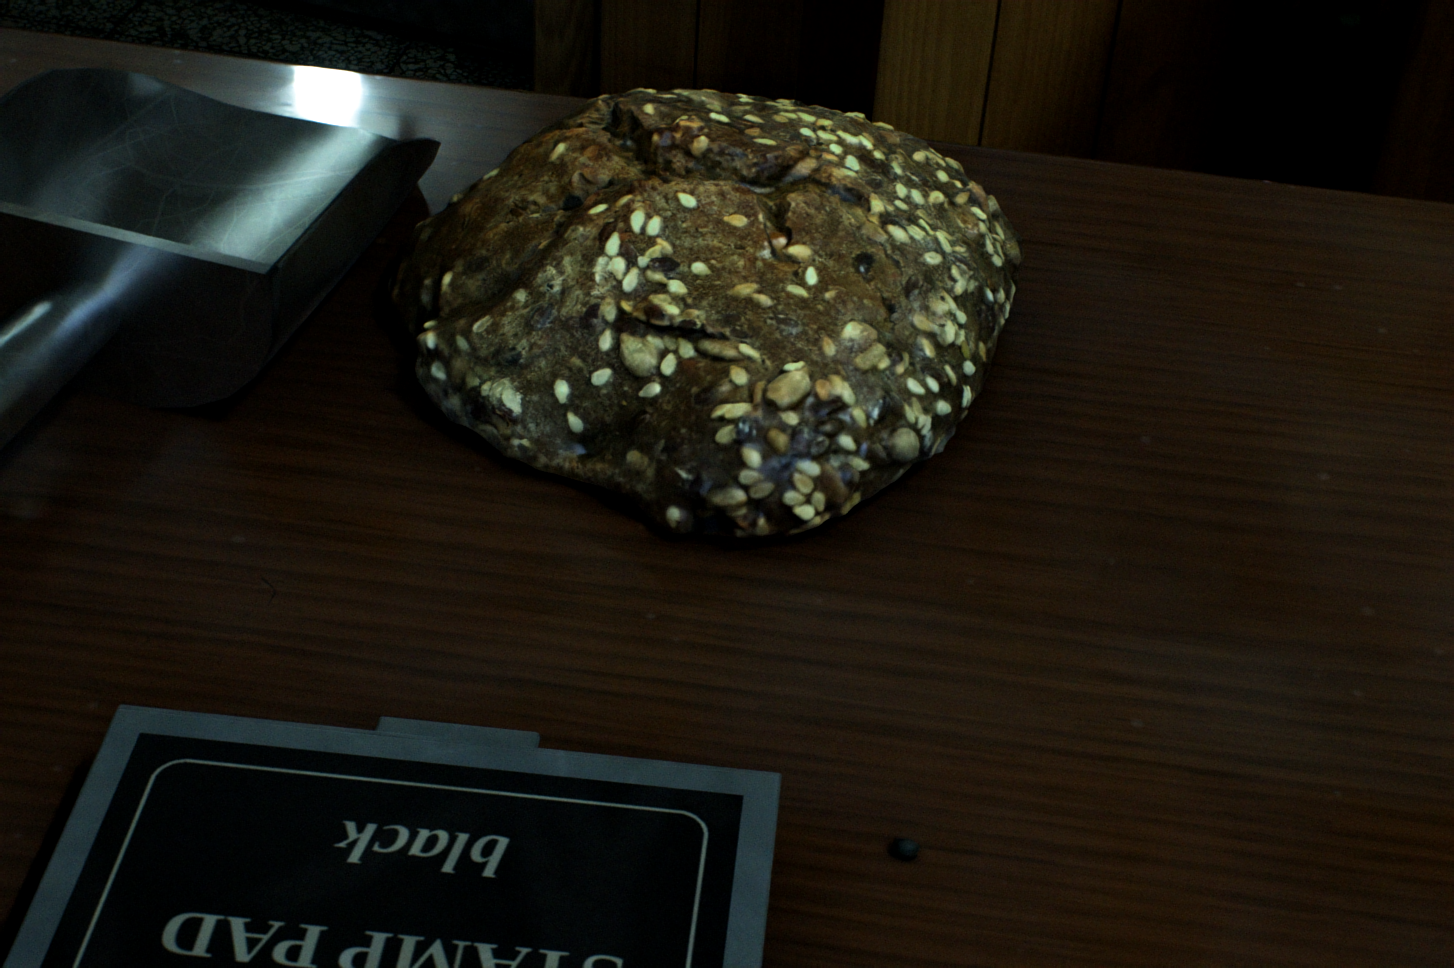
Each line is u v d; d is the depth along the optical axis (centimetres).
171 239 45.2
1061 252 47.4
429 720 35.4
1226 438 42.6
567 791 32.3
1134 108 160.2
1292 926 33.2
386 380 42.4
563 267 40.4
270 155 48.0
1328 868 34.1
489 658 36.6
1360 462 42.2
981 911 33.1
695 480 38.5
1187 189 49.7
